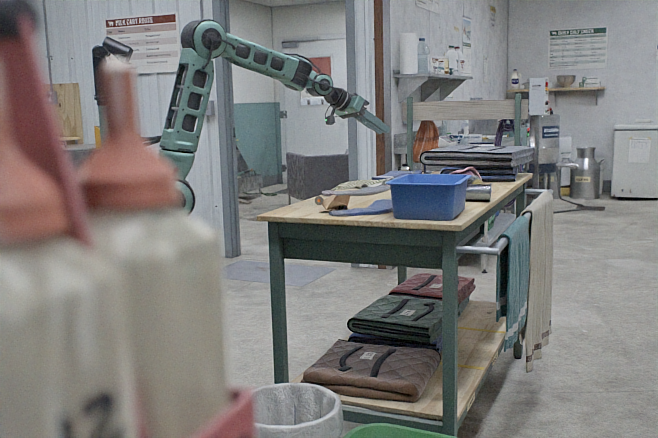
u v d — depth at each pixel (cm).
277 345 233.4
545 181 762.3
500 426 268.4
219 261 46.8
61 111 617.5
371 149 509.8
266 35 1025.8
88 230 39.8
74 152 523.2
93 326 34.7
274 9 1033.5
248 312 422.7
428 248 210.9
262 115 1024.8
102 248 40.7
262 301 445.2
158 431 41.6
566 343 355.5
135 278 40.0
